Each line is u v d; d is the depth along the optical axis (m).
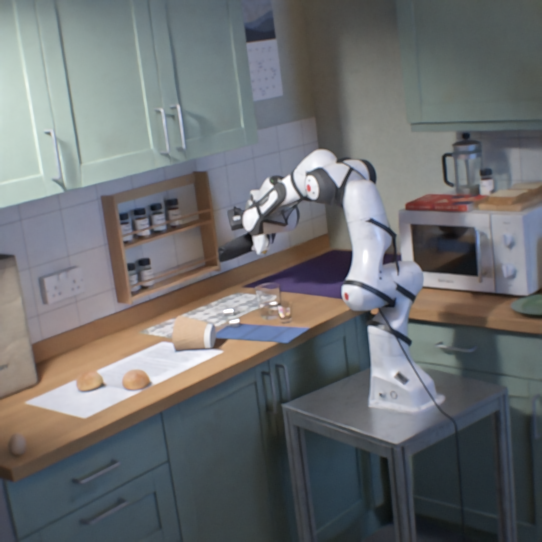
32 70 2.575
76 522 2.453
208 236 3.497
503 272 3.044
